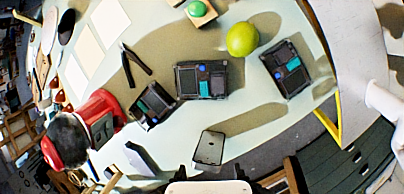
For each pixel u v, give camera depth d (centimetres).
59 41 38.6
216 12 28.2
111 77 39.9
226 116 37.5
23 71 212.4
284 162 130.8
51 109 62.6
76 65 41.2
